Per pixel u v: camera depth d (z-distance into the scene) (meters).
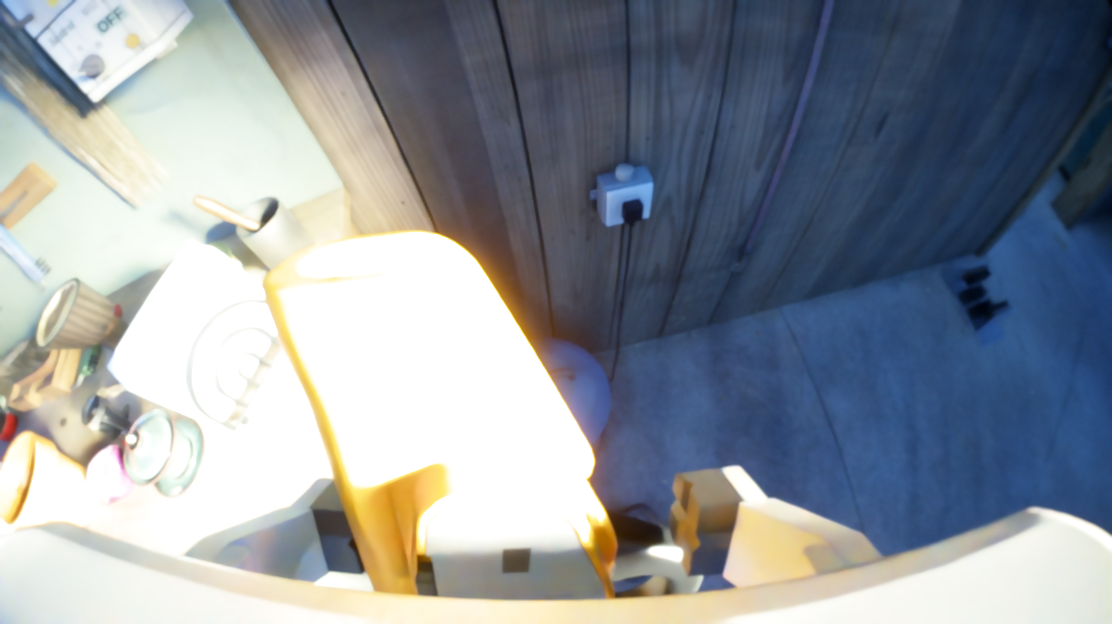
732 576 0.068
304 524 0.086
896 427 0.885
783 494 0.960
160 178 0.548
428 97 0.531
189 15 0.353
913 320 0.970
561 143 0.617
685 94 0.531
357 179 0.647
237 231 0.516
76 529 0.065
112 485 0.466
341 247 0.068
